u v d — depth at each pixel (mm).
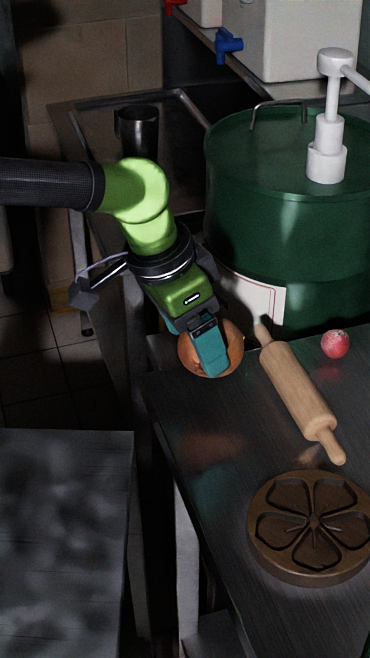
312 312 1084
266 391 909
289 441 848
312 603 688
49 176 612
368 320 1176
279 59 1263
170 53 1857
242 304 1112
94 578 856
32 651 779
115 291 2135
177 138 1673
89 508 935
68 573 860
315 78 1310
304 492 772
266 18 1212
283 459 828
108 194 648
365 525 737
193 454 835
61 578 854
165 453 873
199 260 757
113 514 928
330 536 720
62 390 2144
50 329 2348
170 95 1862
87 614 818
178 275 730
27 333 2334
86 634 798
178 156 1605
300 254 1018
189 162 1583
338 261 1031
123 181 655
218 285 1138
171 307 727
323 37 1259
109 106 1816
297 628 667
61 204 634
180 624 1286
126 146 1555
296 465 821
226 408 888
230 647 1316
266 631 666
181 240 734
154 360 1370
